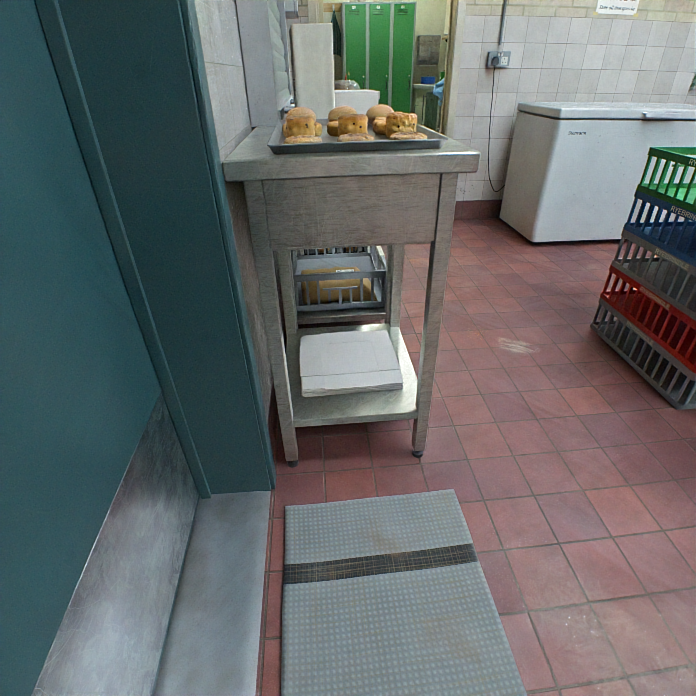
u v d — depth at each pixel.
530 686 0.807
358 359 1.378
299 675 0.830
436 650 0.863
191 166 0.713
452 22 2.673
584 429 1.398
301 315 1.693
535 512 1.141
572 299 2.184
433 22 5.304
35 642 0.494
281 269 1.432
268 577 1.009
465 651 0.859
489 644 0.868
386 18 4.890
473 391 1.580
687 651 0.840
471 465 1.285
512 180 3.001
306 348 1.439
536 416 1.458
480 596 0.950
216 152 0.731
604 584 0.969
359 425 1.443
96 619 0.629
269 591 0.981
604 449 1.322
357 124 0.886
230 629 0.907
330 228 0.883
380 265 1.838
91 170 0.689
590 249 2.783
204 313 0.876
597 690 0.794
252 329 1.089
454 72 2.776
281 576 1.011
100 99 0.644
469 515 1.140
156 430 0.920
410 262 2.640
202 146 0.697
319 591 0.973
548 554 1.038
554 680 0.813
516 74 2.819
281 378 1.093
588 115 2.364
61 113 0.623
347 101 1.442
